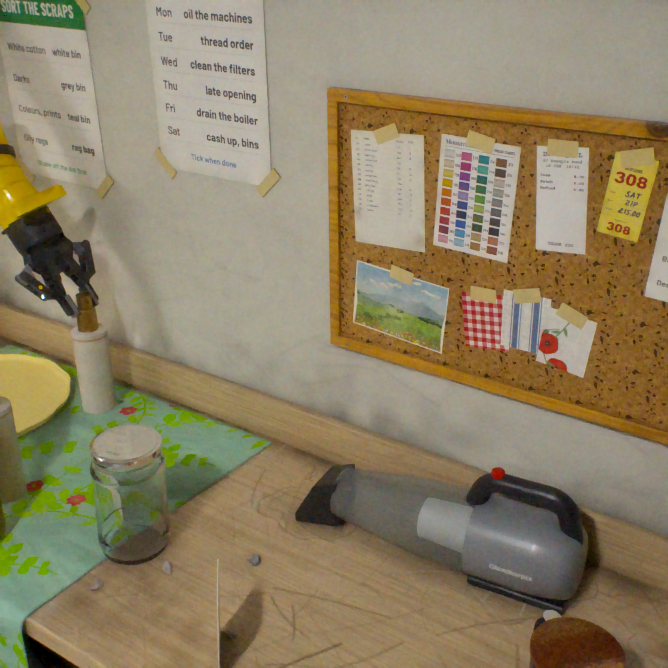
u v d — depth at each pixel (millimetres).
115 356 1544
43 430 1413
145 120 1309
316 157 1152
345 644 997
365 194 1117
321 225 1190
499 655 982
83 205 1467
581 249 976
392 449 1244
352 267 1174
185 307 1415
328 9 1060
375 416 1264
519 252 1023
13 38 1406
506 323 1067
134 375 1532
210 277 1355
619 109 908
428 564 1117
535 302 1033
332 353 1267
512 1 930
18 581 1095
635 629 1019
